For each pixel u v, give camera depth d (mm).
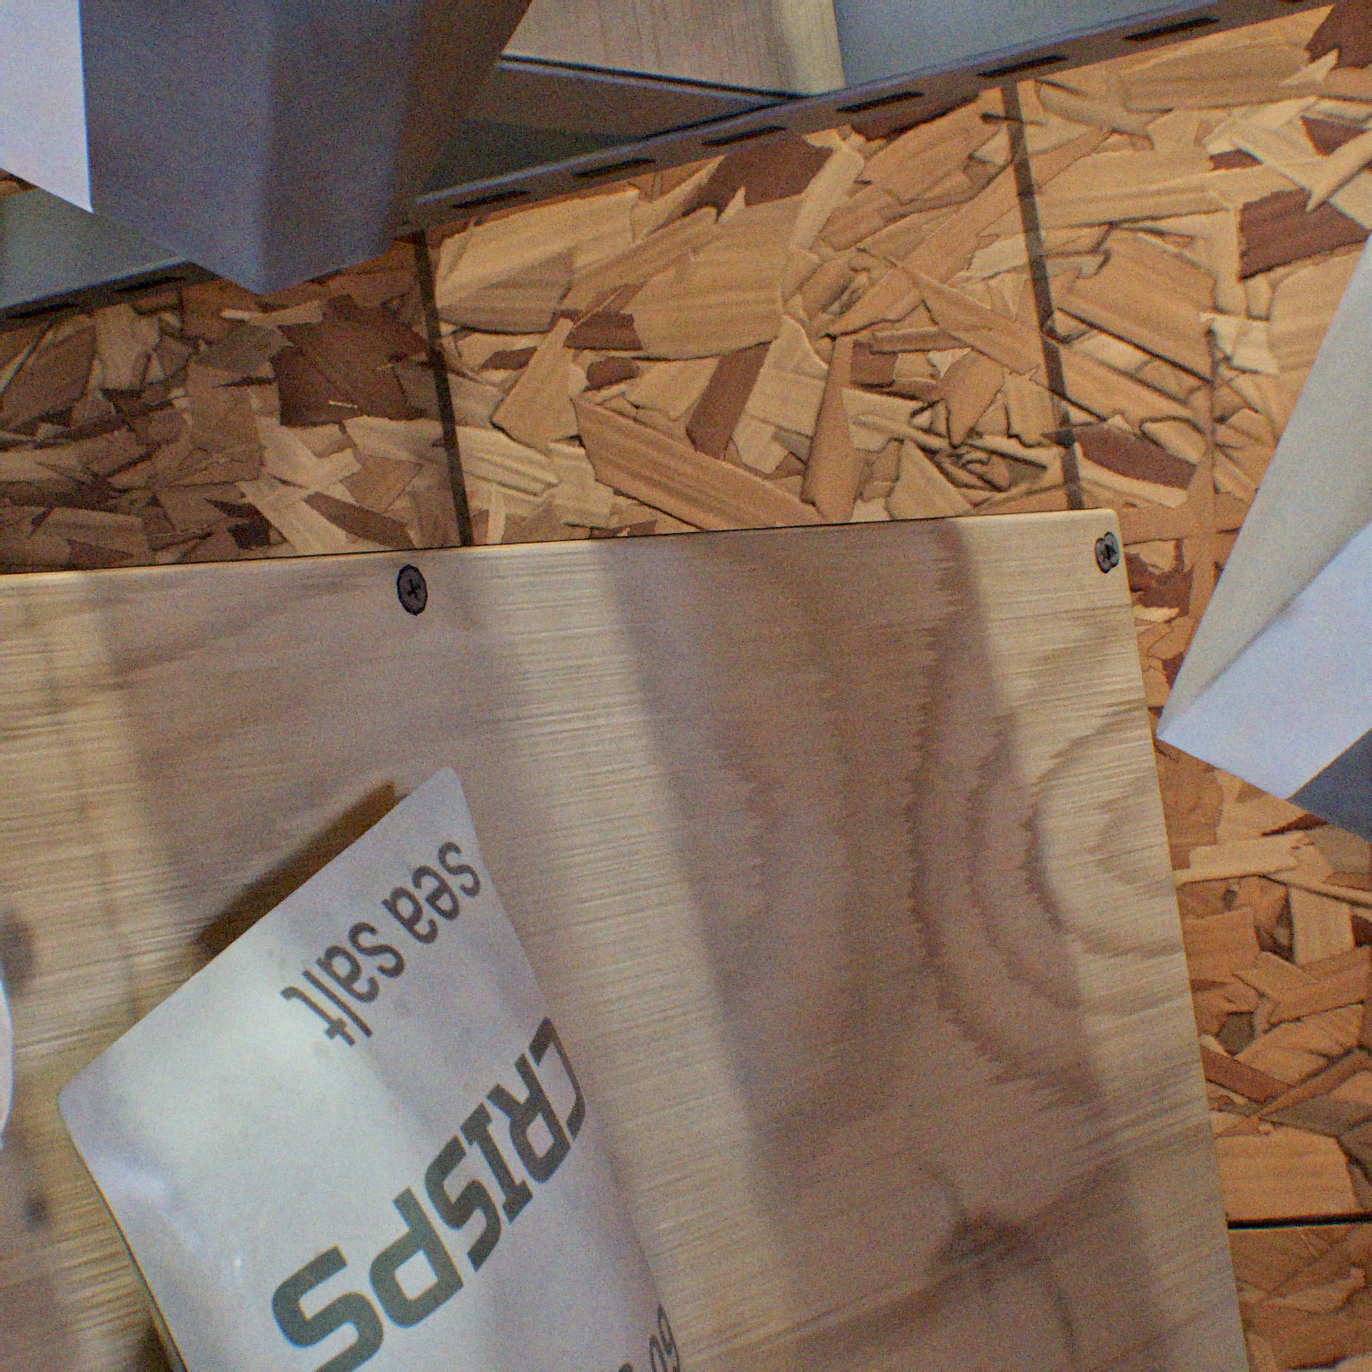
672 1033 783
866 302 1048
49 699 632
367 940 656
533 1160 664
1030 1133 914
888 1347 841
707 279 1075
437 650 730
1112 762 982
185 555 1186
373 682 711
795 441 1063
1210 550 997
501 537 1120
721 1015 800
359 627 709
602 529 1100
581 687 772
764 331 1066
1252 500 989
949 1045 885
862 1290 835
